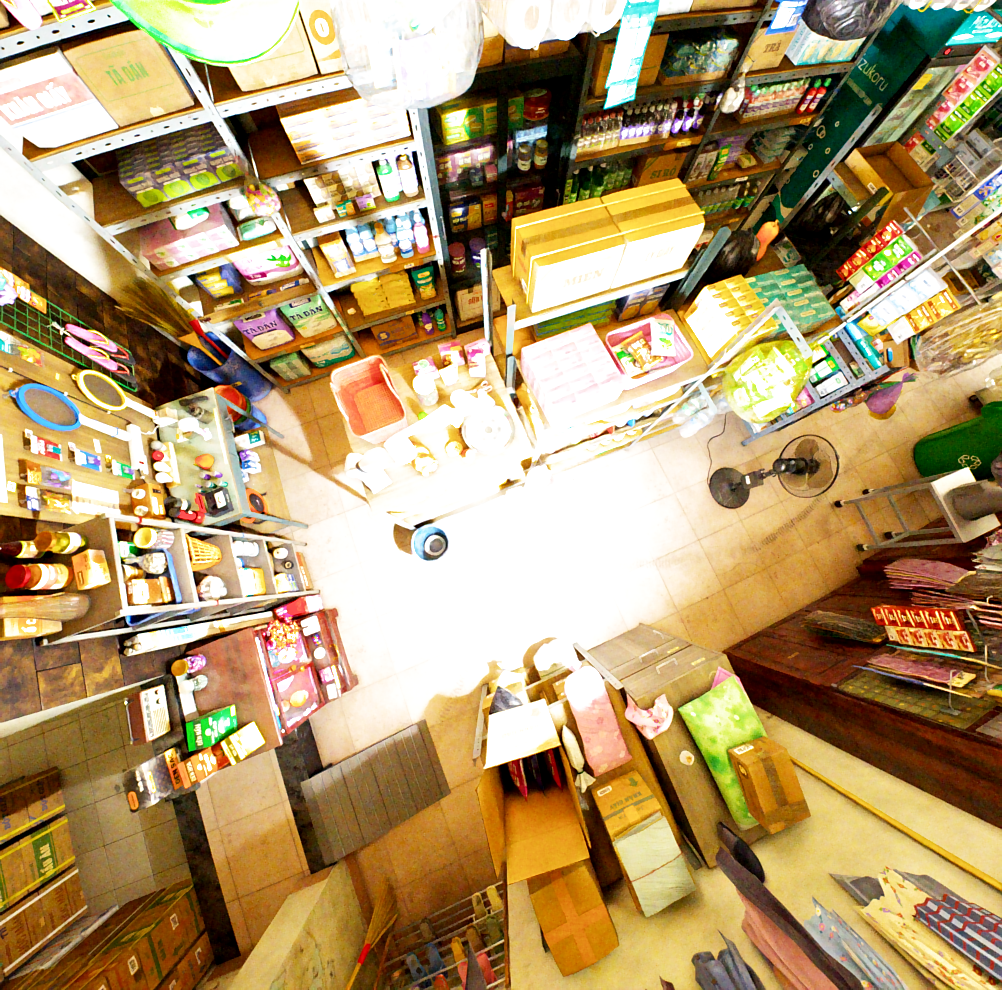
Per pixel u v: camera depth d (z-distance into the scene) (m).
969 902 0.967
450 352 1.941
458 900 2.238
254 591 2.027
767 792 1.270
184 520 1.962
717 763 1.439
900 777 1.493
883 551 2.859
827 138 2.661
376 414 1.980
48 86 1.063
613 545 2.874
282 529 2.755
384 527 2.805
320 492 2.842
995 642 1.515
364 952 1.825
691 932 1.280
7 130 1.281
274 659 2.193
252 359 2.548
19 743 2.271
